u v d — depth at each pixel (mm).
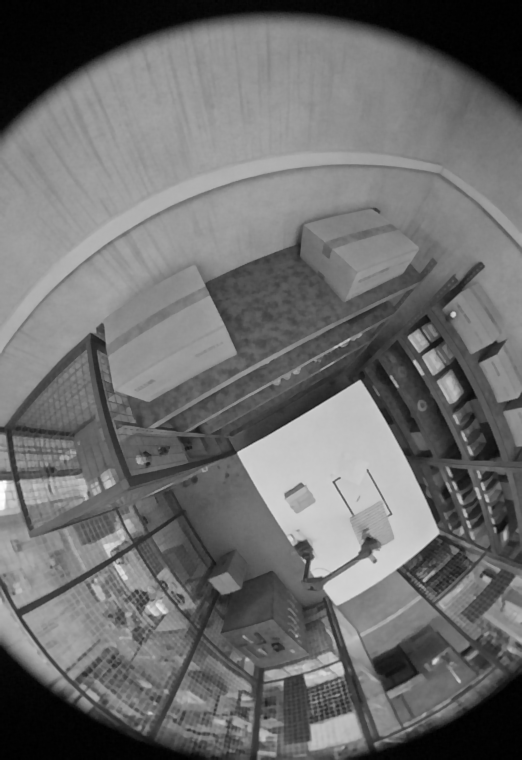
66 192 231
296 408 2622
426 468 1908
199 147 343
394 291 878
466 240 823
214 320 599
